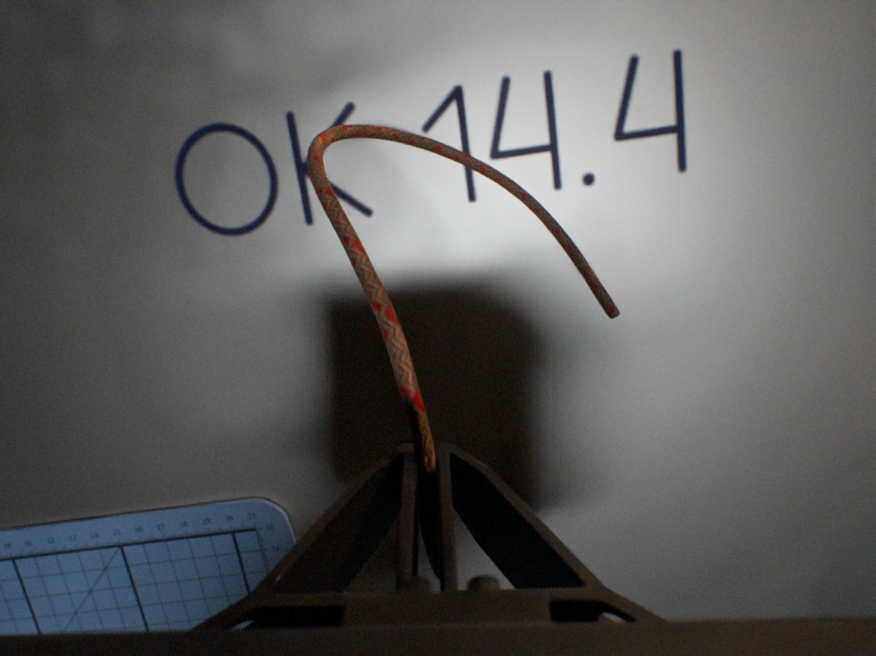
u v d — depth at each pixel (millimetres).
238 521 254
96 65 217
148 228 230
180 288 235
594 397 235
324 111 216
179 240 230
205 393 245
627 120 210
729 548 247
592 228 220
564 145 214
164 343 240
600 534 249
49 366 246
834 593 249
